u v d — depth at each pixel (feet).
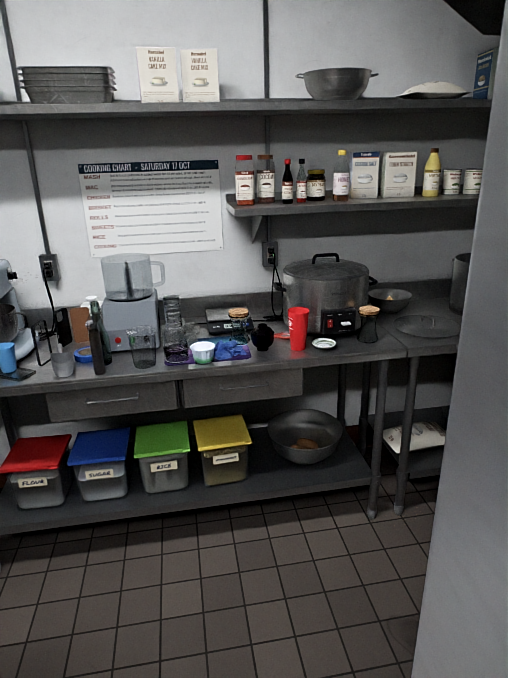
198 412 8.355
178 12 6.191
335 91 5.993
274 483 6.993
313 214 7.445
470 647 0.381
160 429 7.036
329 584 6.313
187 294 7.562
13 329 6.047
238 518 7.492
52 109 5.407
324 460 7.477
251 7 6.310
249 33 6.414
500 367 0.315
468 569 0.374
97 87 5.604
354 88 5.991
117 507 6.600
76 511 6.545
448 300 8.056
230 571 6.549
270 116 6.831
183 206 7.059
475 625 0.371
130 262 7.234
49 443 6.765
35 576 6.548
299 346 6.176
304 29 6.508
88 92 5.618
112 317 6.140
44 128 6.406
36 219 6.794
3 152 6.424
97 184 6.753
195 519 7.495
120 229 7.024
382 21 6.634
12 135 6.371
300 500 7.839
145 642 5.624
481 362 0.335
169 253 7.284
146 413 8.190
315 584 6.318
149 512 6.616
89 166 6.653
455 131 7.356
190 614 5.953
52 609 6.063
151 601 6.140
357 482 7.056
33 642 5.655
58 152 6.537
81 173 6.667
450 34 6.843
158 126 6.632
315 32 6.543
